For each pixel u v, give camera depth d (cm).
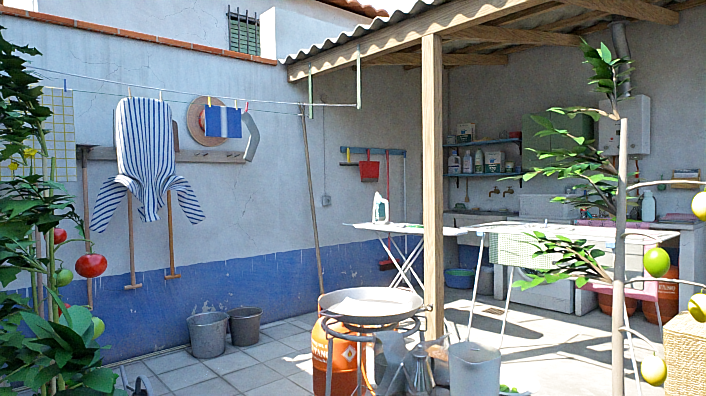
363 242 450.9
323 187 414.9
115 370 286.5
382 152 464.3
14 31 259.1
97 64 288.1
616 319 130.1
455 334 323.5
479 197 513.9
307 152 390.5
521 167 473.1
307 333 351.0
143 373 281.1
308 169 389.2
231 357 304.8
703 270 343.0
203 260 338.5
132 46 301.9
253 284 367.6
